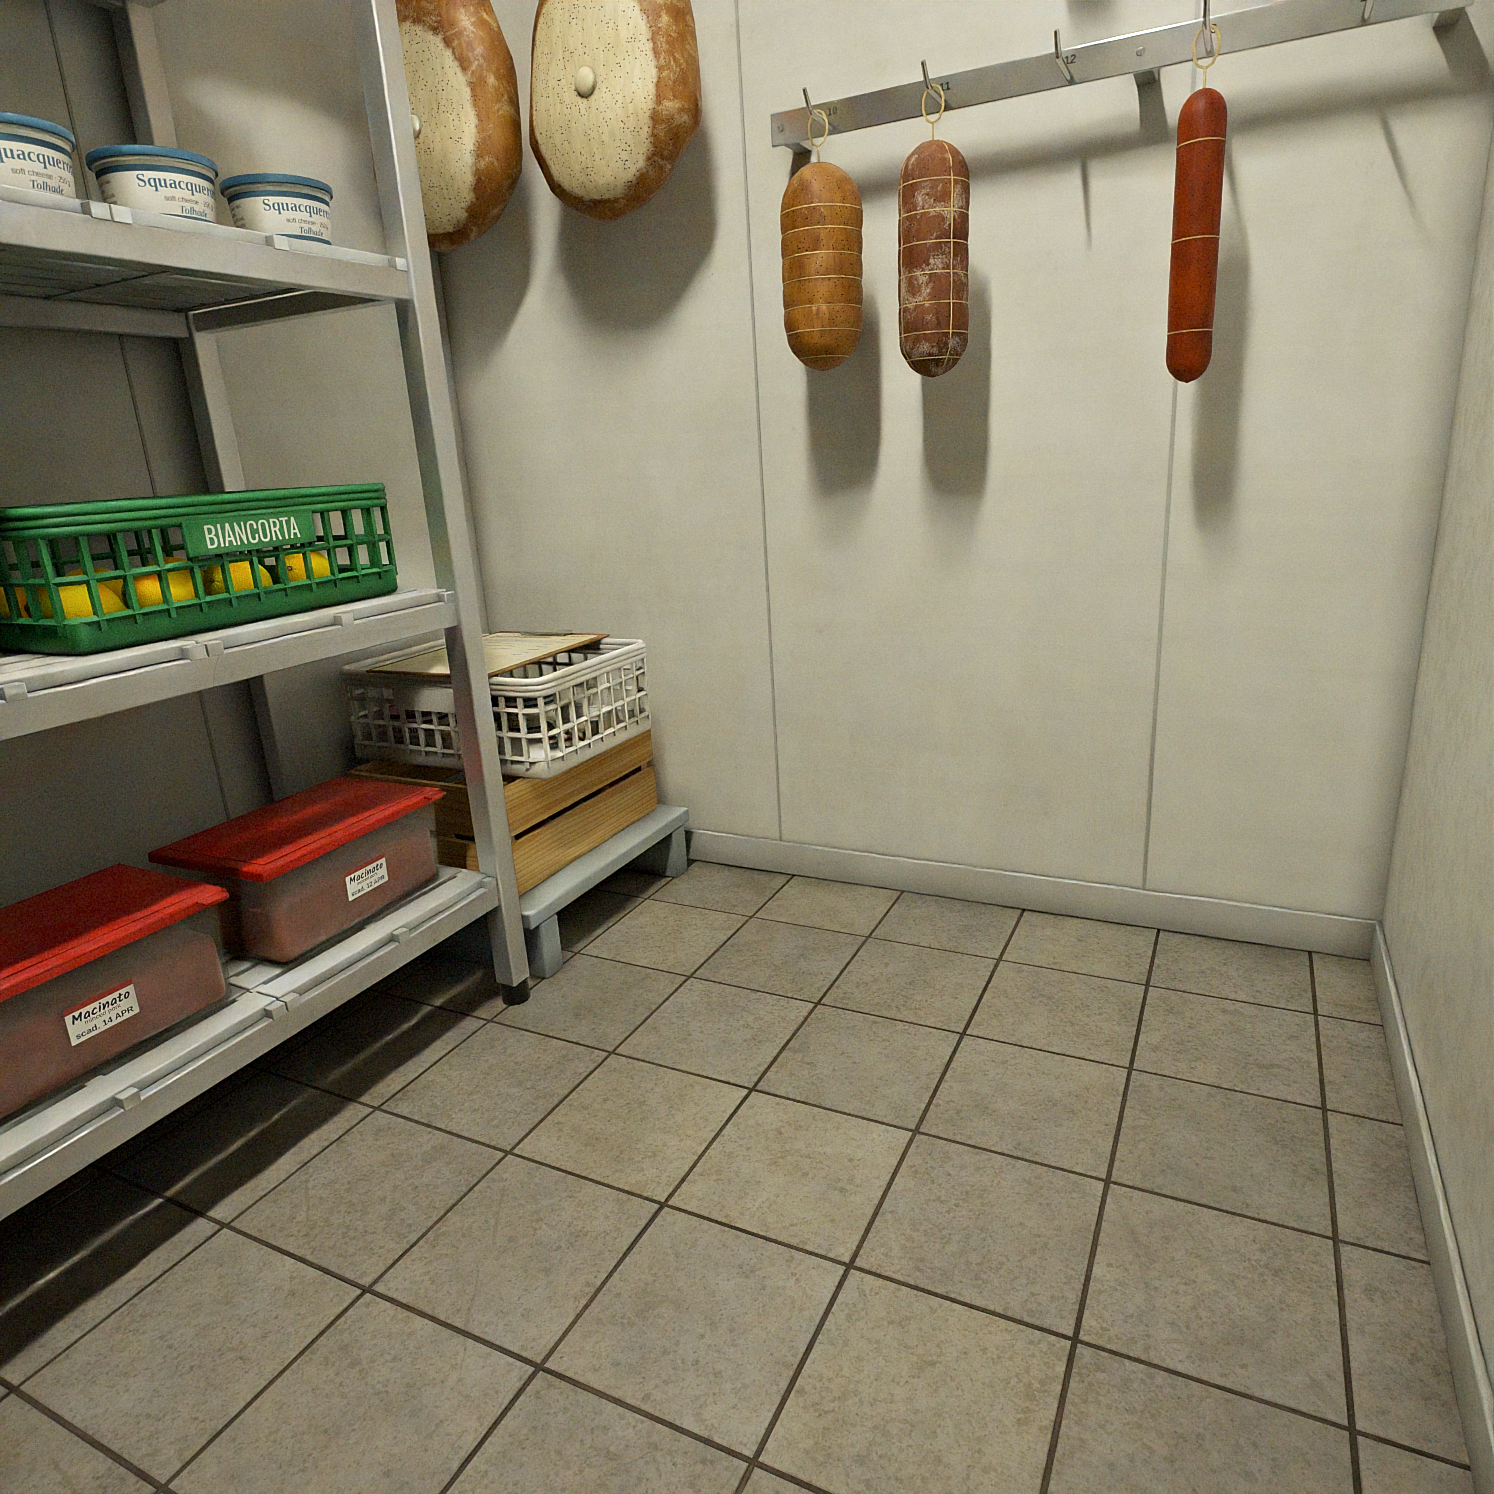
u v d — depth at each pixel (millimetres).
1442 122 1070
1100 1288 856
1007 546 1408
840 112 1266
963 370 1366
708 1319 848
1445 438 1149
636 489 1652
